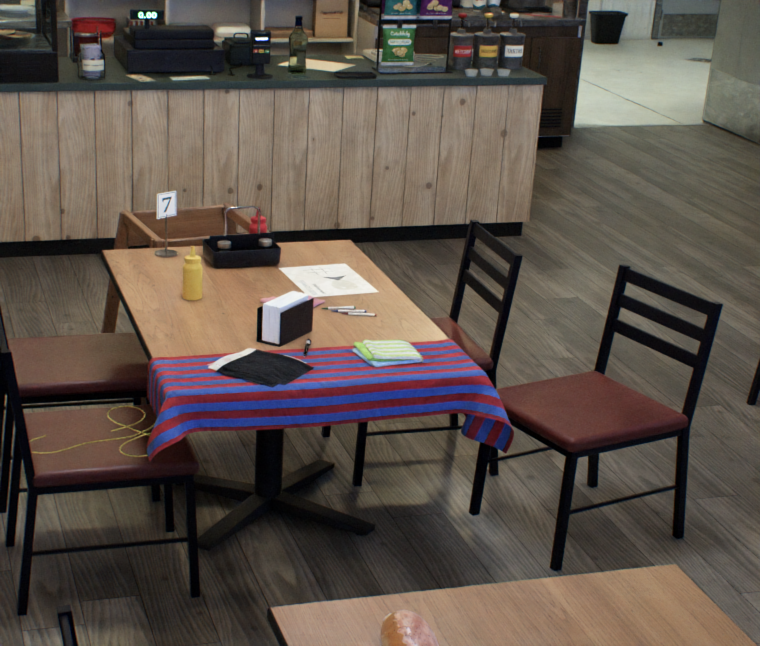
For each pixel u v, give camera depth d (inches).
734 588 161.69
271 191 268.99
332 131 266.91
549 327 238.38
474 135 274.56
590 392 169.94
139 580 158.35
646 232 292.63
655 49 505.79
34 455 148.58
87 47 251.77
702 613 105.87
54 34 246.85
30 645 145.75
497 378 216.81
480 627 102.93
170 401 139.40
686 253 280.17
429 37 336.70
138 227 192.54
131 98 254.93
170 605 153.81
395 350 150.28
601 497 181.38
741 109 375.83
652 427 162.22
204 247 178.69
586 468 189.02
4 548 163.73
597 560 166.41
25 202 257.54
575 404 166.42
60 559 161.92
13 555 162.34
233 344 152.70
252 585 158.28
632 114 400.79
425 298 249.53
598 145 363.69
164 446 138.46
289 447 191.50
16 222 258.61
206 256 178.33
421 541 169.00
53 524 169.40
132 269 174.62
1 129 251.15
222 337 154.50
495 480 184.70
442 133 272.71
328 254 183.20
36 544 164.86
